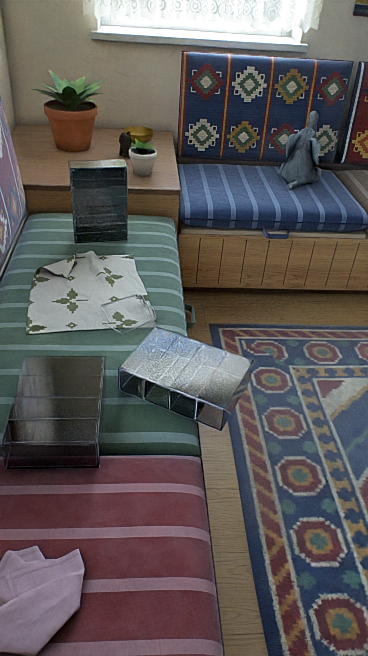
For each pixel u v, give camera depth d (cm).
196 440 108.5
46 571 79.9
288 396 176.0
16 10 215.8
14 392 112.0
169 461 101.5
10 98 231.9
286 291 229.6
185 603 78.7
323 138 237.6
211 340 199.1
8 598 75.4
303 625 116.3
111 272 154.2
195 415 107.3
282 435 161.6
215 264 213.6
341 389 180.7
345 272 220.0
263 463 152.4
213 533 133.8
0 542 84.3
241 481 146.8
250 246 209.5
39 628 72.0
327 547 131.9
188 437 107.9
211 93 224.5
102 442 105.4
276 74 222.2
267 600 120.2
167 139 237.9
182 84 224.7
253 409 169.8
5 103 223.4
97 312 137.6
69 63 229.1
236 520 137.2
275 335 203.4
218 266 214.2
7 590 76.4
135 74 233.5
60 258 159.8
